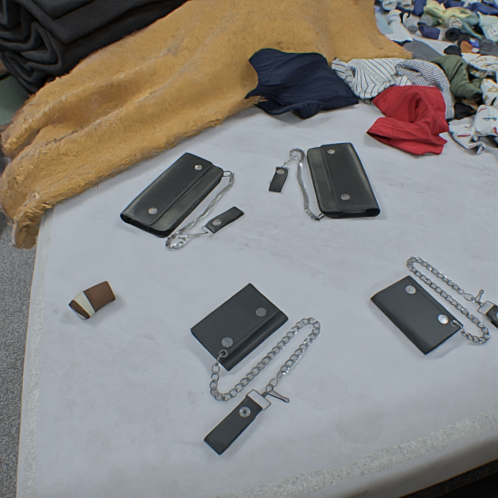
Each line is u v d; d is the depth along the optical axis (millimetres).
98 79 957
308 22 1021
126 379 539
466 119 964
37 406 513
